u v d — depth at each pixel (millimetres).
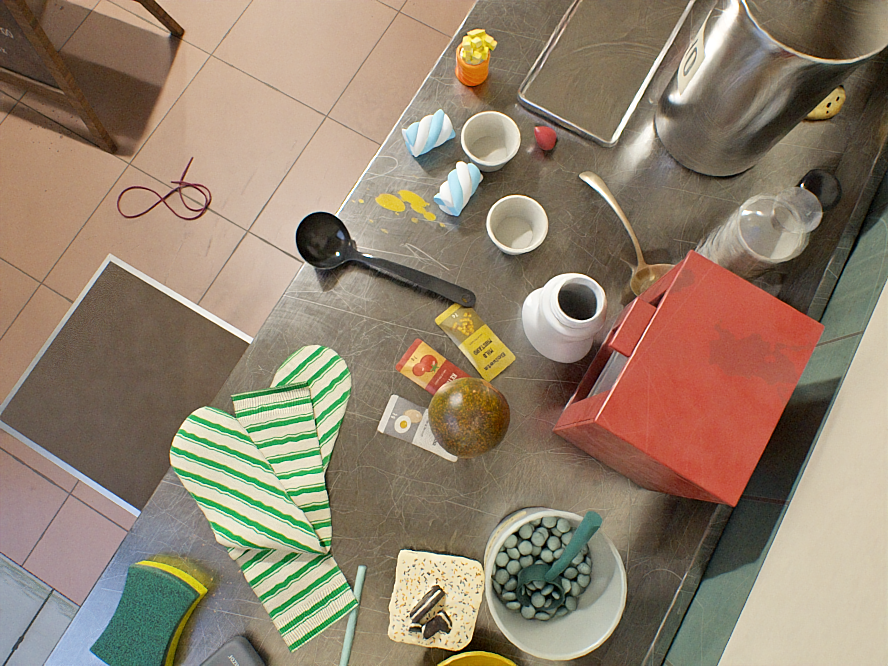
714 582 463
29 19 1220
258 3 1713
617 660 510
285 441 572
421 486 570
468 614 509
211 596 549
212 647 540
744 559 441
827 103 644
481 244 620
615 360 553
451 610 509
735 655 390
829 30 443
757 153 590
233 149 1619
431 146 621
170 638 517
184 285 1541
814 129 650
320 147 1622
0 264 1549
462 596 510
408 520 564
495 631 545
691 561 483
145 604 520
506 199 594
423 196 630
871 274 485
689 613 473
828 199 503
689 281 429
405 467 574
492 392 516
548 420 584
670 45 654
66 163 1608
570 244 621
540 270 615
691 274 430
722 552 476
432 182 634
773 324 423
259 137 1627
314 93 1655
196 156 1614
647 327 422
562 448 578
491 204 629
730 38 482
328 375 588
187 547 557
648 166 639
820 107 645
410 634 505
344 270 613
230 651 521
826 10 444
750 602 406
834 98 646
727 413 410
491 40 611
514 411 585
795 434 467
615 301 609
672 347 419
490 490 570
